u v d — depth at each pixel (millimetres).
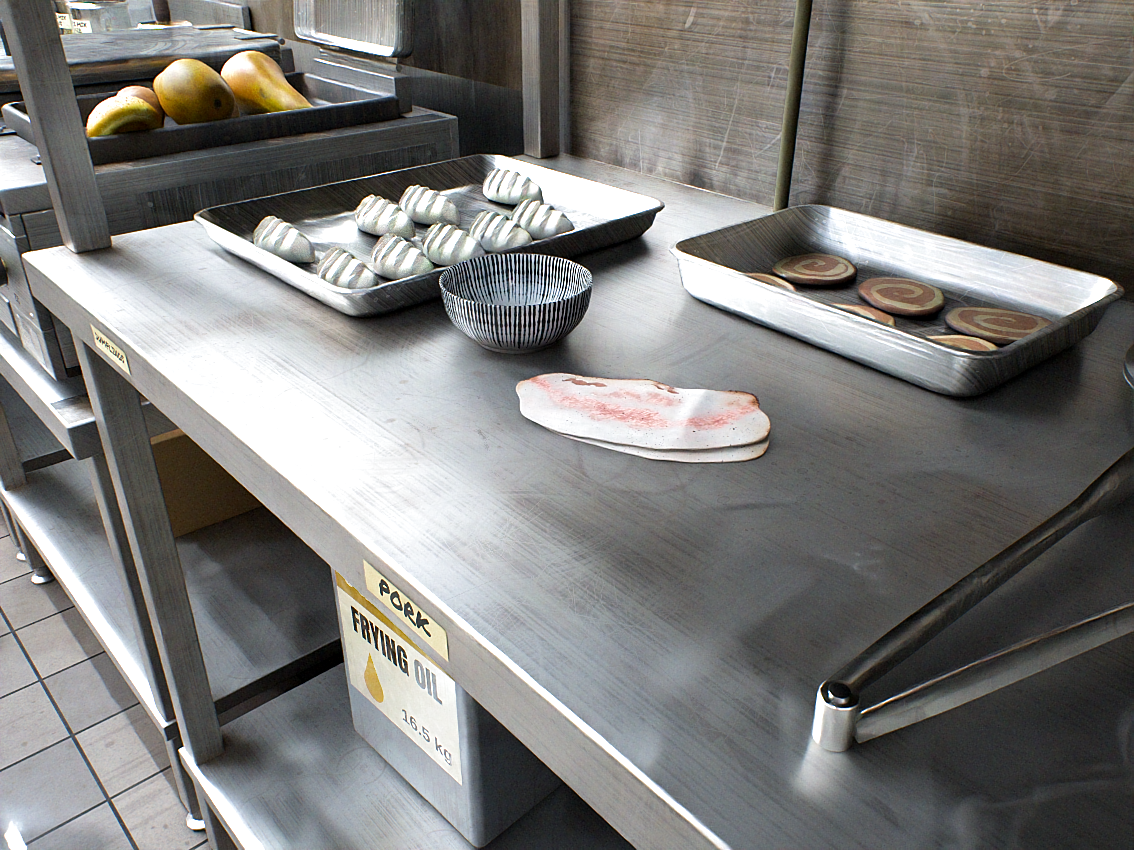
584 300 636
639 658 390
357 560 474
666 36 978
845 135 862
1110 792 333
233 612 1329
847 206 883
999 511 483
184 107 1006
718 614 414
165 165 963
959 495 496
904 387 604
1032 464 523
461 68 1261
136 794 1308
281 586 1379
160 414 987
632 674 382
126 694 1469
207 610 1333
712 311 715
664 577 436
